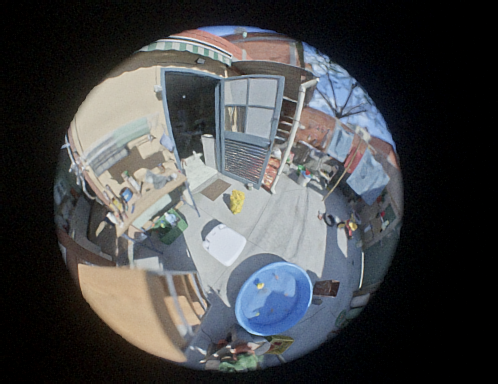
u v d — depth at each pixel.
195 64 0.358
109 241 0.915
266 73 0.689
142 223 0.658
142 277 0.204
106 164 0.342
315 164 2.575
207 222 1.454
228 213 1.577
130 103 0.289
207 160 2.433
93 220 1.050
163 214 1.329
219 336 0.342
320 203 1.751
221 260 0.826
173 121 3.768
